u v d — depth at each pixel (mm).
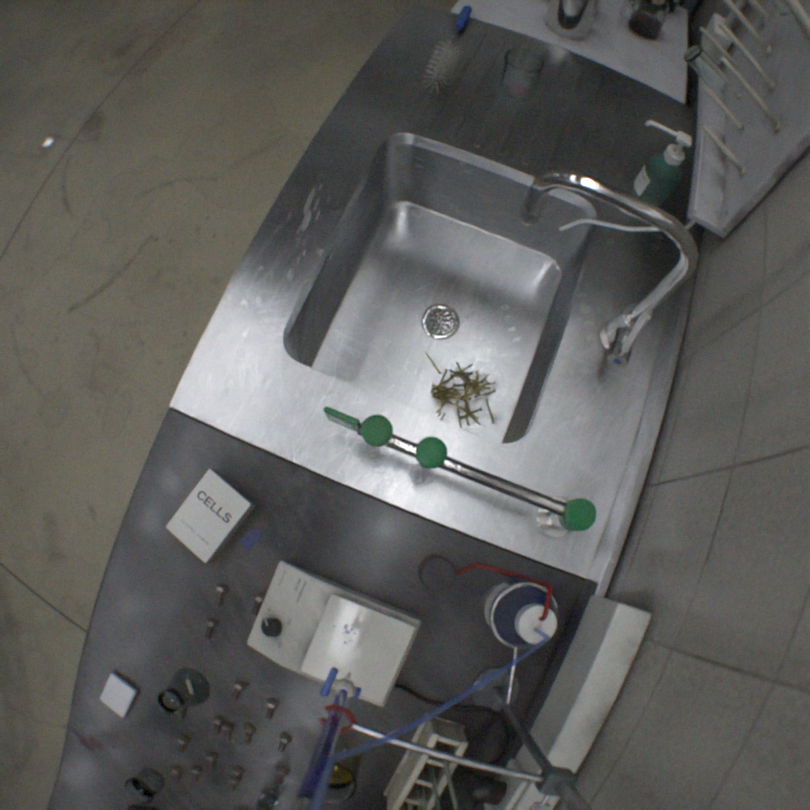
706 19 1064
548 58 1014
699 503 587
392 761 738
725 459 562
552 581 802
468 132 959
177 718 739
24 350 1783
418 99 971
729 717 334
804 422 417
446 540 812
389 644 715
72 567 1630
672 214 937
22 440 1713
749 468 500
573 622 770
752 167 633
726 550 484
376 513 818
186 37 2126
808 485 379
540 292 1152
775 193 584
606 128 975
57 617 1587
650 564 651
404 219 1180
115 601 776
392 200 1173
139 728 729
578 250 1046
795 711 257
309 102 2015
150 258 1862
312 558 802
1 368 1766
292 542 806
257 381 854
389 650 713
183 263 1858
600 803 439
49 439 1718
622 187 945
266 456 831
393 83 982
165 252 1867
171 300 1829
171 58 2091
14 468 1690
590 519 698
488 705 753
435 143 958
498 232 1167
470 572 803
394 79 985
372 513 818
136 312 1818
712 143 773
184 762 721
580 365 871
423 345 1122
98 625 765
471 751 743
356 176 932
